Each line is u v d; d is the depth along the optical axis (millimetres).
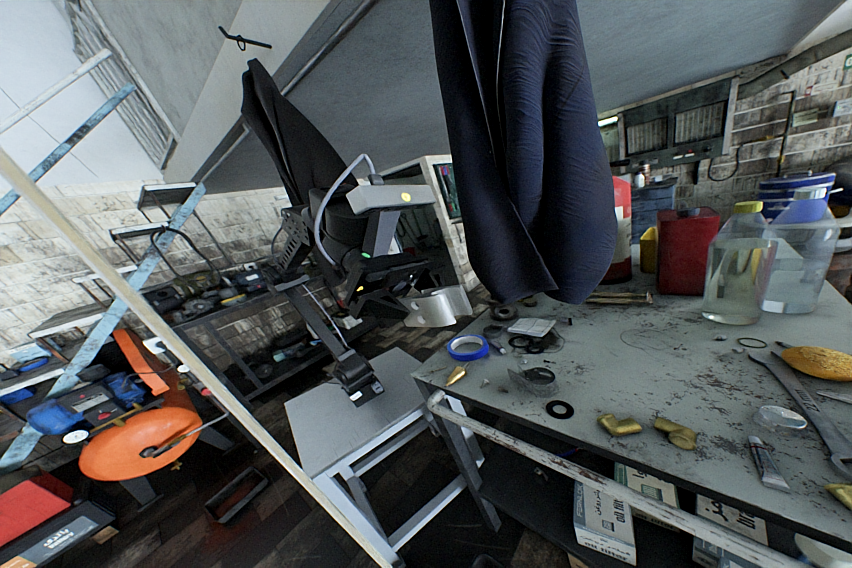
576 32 307
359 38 666
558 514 709
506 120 356
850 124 1697
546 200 394
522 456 878
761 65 1769
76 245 150
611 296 772
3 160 133
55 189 1653
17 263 1569
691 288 690
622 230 788
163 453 1155
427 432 1375
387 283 294
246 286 2122
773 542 582
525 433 956
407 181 6324
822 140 1785
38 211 142
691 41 1151
